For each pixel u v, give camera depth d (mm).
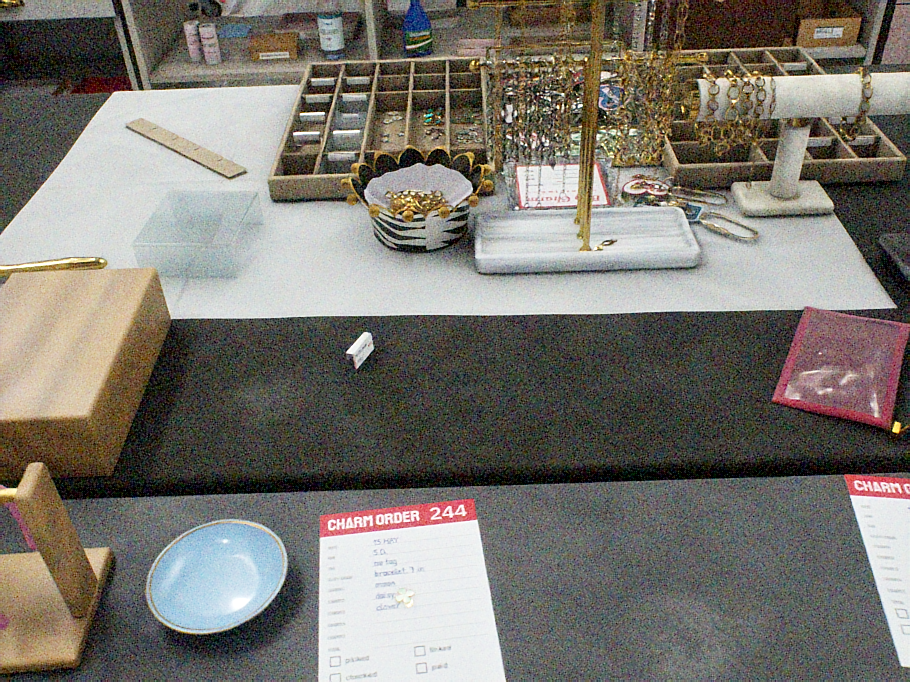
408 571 555
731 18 2346
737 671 494
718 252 845
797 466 625
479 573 552
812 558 554
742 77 834
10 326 682
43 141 1104
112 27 2811
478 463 631
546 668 499
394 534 580
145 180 1007
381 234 865
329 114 1069
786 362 706
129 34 2411
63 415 597
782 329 745
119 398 651
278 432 664
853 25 2367
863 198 920
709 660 500
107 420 627
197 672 504
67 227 926
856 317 746
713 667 496
